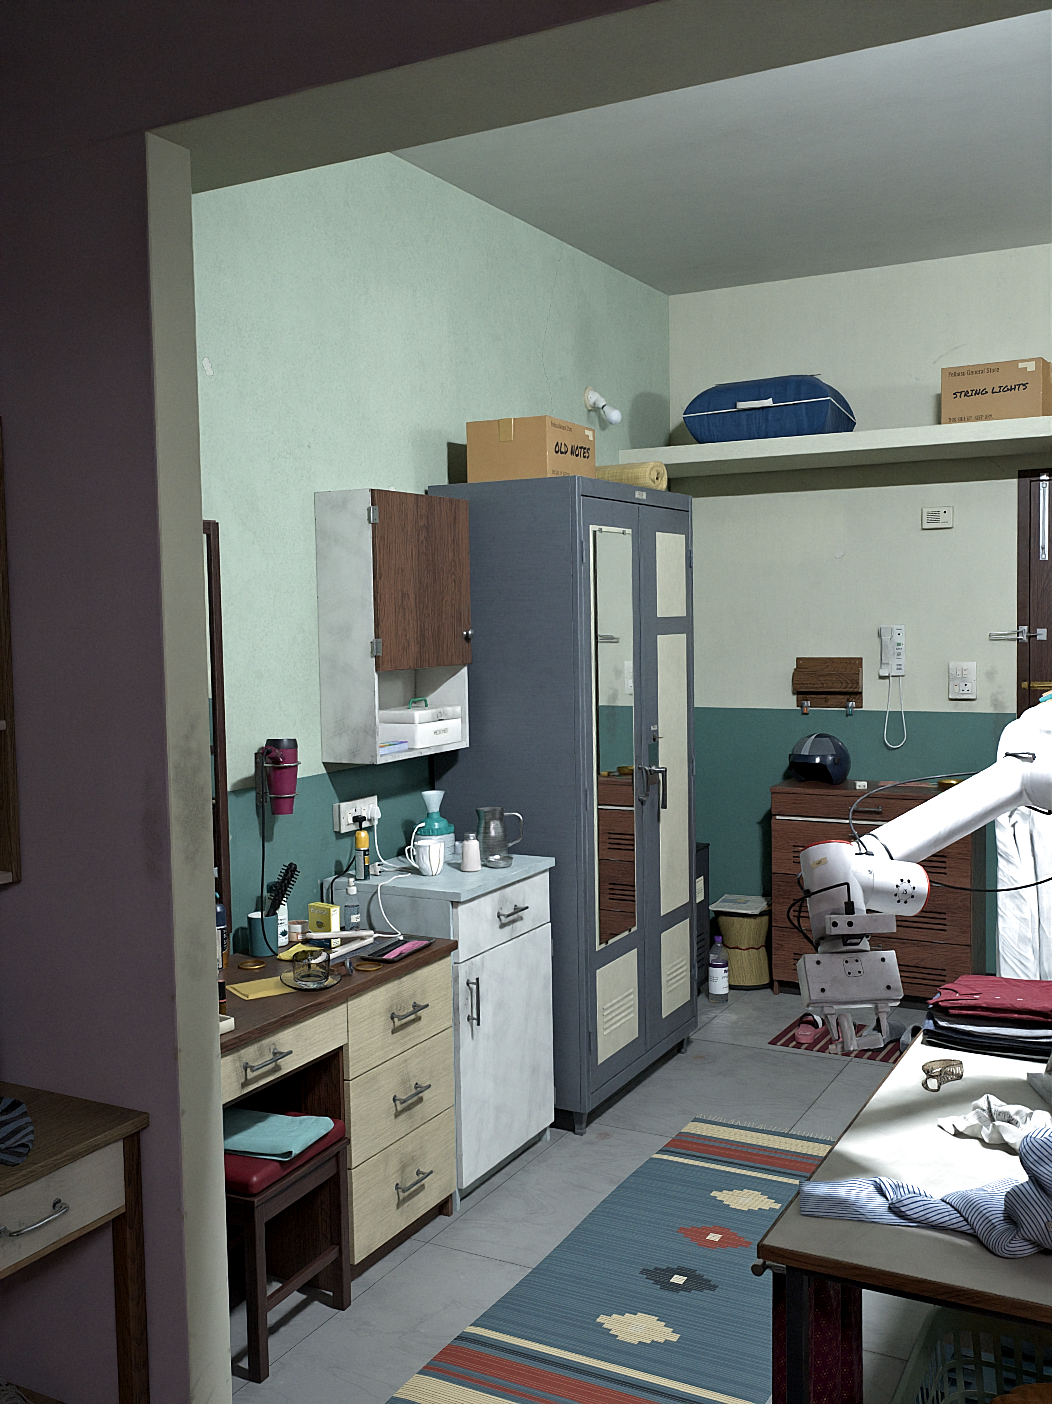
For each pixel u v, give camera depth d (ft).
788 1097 14.309
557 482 12.910
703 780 19.533
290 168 8.019
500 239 15.002
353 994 10.145
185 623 7.690
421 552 12.447
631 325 18.176
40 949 8.173
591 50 6.406
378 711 11.969
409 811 13.541
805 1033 16.111
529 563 13.112
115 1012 7.904
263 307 11.442
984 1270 5.636
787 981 18.109
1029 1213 5.650
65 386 7.767
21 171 7.823
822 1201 6.280
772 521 18.789
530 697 13.204
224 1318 8.069
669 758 14.931
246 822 11.342
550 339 16.098
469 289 14.427
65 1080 8.143
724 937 18.563
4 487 8.004
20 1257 7.045
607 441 17.555
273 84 6.927
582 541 12.904
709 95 11.762
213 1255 7.975
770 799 19.068
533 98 6.993
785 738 18.904
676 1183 12.196
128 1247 7.741
